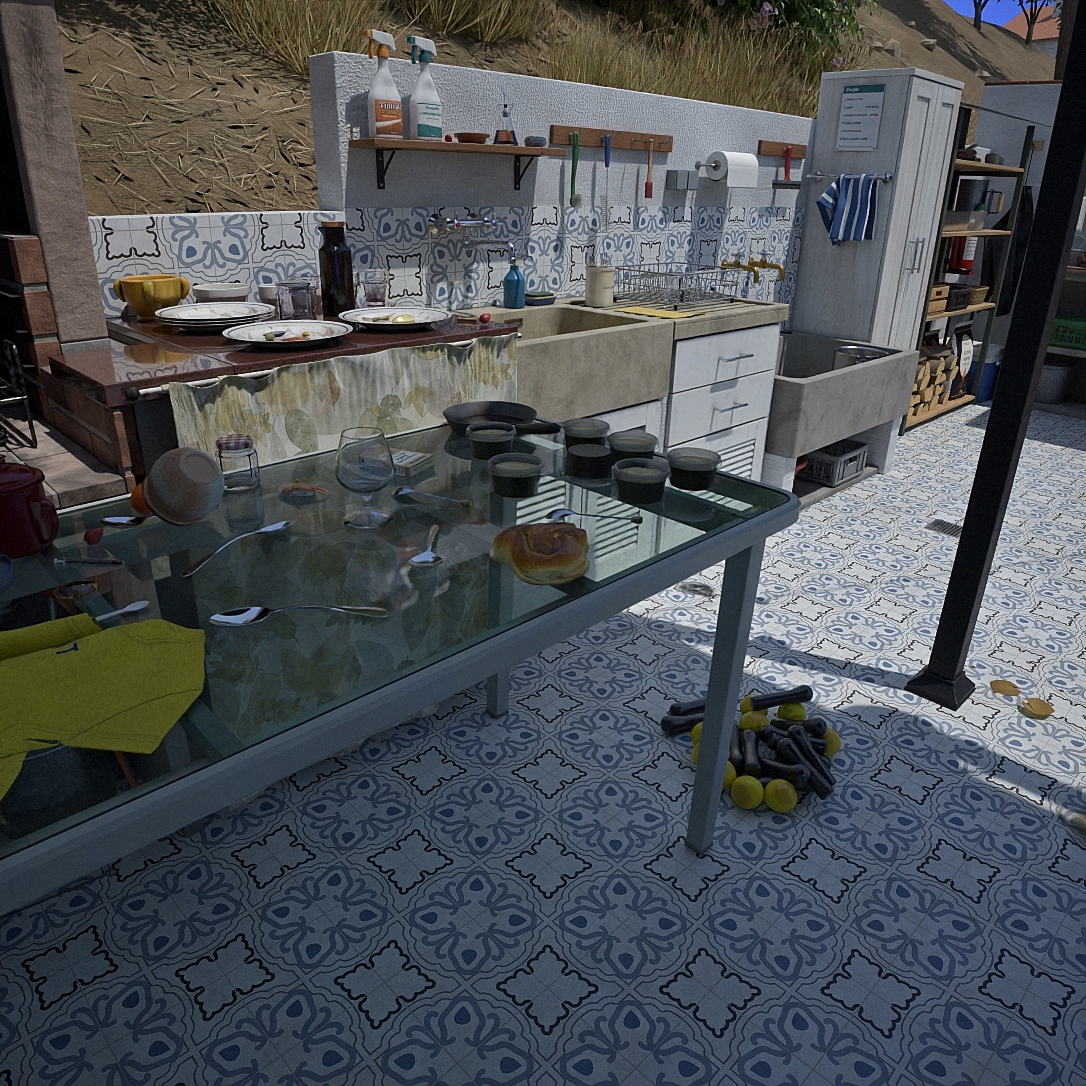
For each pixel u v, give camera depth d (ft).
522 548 3.551
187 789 2.299
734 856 5.471
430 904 5.059
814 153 12.608
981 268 18.550
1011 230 15.968
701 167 10.872
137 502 4.058
